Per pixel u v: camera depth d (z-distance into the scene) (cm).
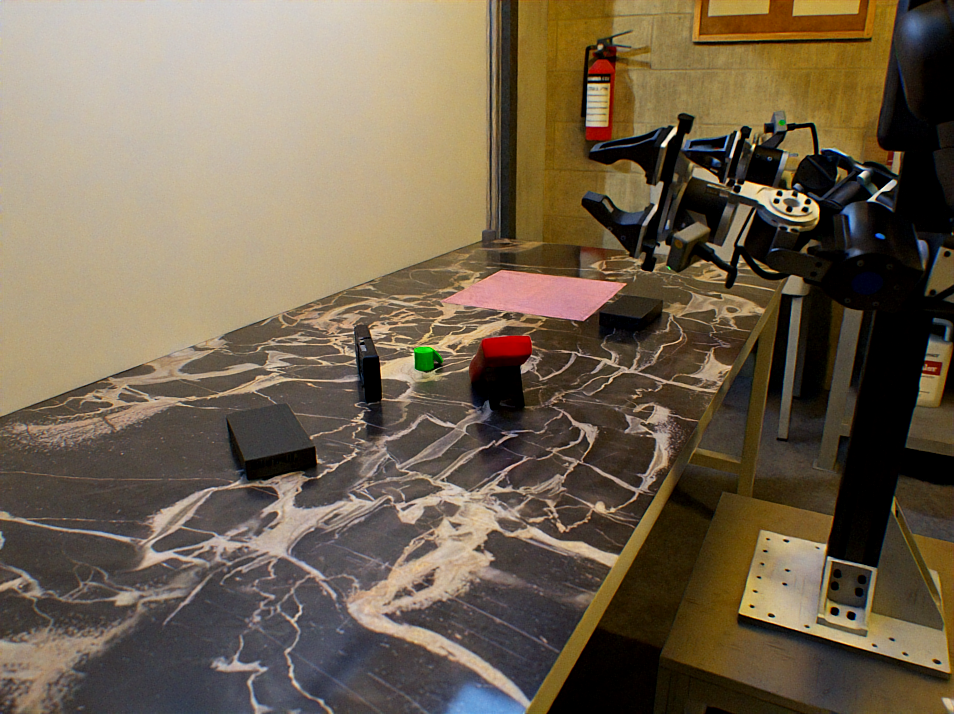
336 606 58.6
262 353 116.0
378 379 96.6
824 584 93.6
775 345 293.7
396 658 53.1
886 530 90.4
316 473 79.3
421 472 79.4
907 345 82.8
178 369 109.5
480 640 54.9
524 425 90.5
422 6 160.5
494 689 50.3
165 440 86.9
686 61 276.9
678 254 64.7
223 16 114.0
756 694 84.5
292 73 129.3
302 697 49.6
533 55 291.2
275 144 128.6
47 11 89.9
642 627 161.3
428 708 48.7
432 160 174.5
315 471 79.7
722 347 117.6
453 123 180.1
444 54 171.5
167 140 108.9
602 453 83.4
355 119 146.8
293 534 68.3
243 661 52.8
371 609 58.3
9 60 87.0
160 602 59.0
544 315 134.6
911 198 78.9
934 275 62.6
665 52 279.5
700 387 101.7
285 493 75.3
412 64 160.9
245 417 87.0
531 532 68.5
